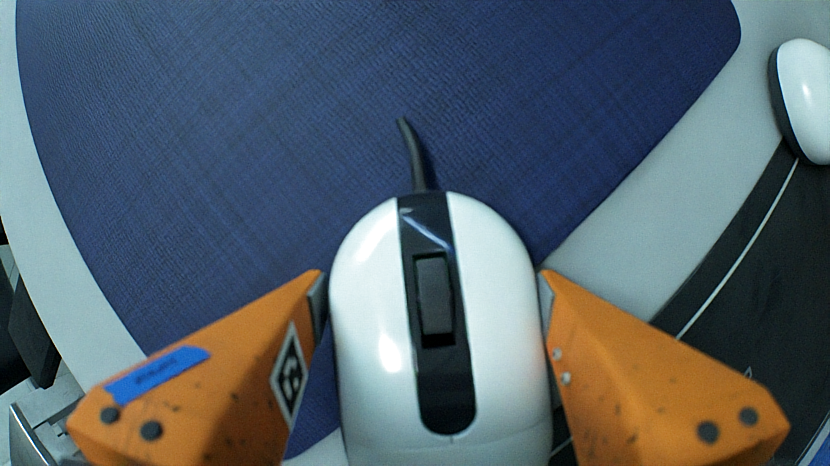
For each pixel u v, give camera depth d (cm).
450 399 9.2
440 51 12.2
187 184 12.3
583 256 12.8
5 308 27.1
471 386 9.2
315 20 12.0
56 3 11.5
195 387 5.7
